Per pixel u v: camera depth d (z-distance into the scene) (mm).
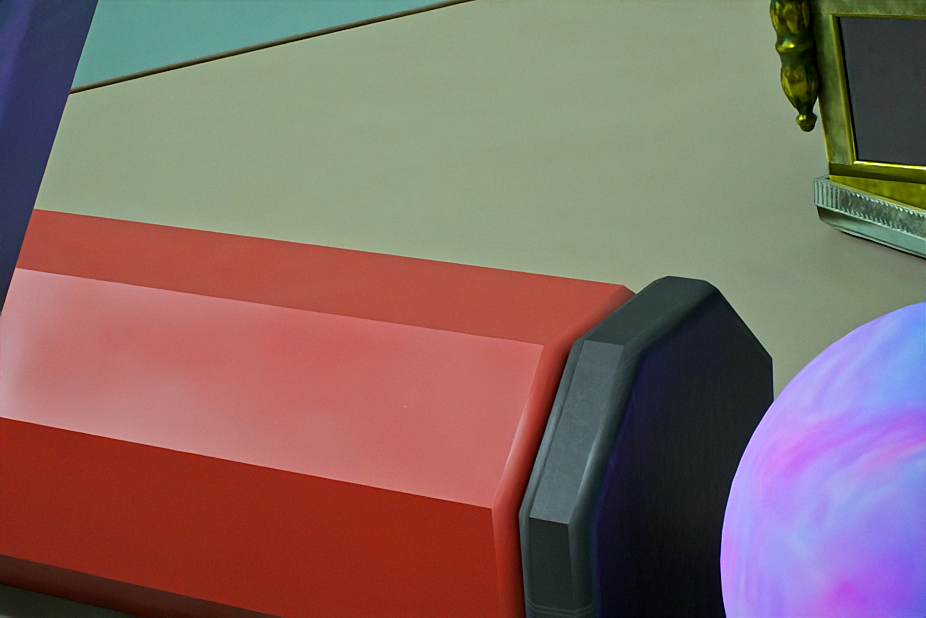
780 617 163
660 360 178
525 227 296
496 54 365
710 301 185
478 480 178
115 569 197
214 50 782
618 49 363
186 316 194
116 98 359
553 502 173
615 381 175
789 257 281
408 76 358
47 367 198
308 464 184
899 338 165
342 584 186
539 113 337
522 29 377
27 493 199
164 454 190
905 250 278
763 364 194
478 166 318
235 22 764
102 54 863
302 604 189
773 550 163
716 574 191
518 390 179
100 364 196
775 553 163
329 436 184
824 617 159
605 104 339
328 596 187
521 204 304
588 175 312
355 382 185
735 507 169
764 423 171
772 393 196
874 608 157
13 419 197
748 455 171
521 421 178
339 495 183
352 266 198
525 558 176
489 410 180
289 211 308
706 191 303
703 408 185
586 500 173
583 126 330
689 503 185
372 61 367
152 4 815
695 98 338
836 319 263
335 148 330
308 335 189
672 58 357
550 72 355
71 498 197
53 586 210
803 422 165
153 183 322
